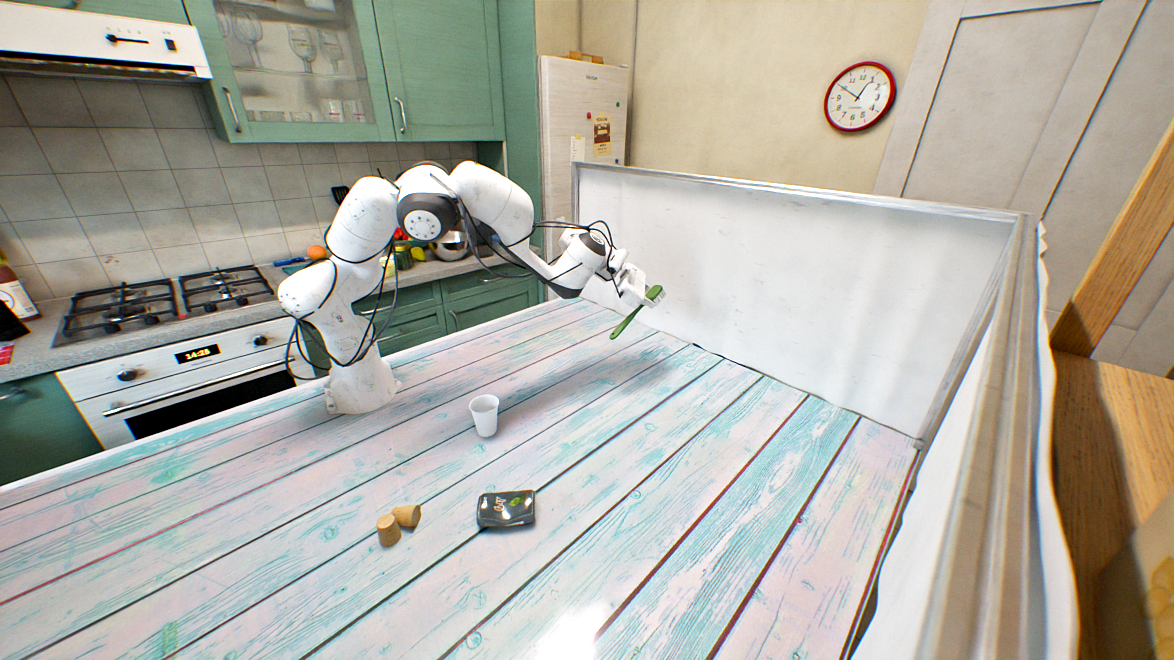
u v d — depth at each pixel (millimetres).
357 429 1006
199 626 611
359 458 921
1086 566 296
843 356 1095
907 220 918
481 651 592
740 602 663
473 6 1944
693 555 733
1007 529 151
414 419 1045
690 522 794
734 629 627
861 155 1856
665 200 1354
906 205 892
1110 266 541
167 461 898
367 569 695
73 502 798
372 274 971
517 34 1973
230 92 1459
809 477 905
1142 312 1314
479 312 2236
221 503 805
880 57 1712
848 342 1076
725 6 2079
